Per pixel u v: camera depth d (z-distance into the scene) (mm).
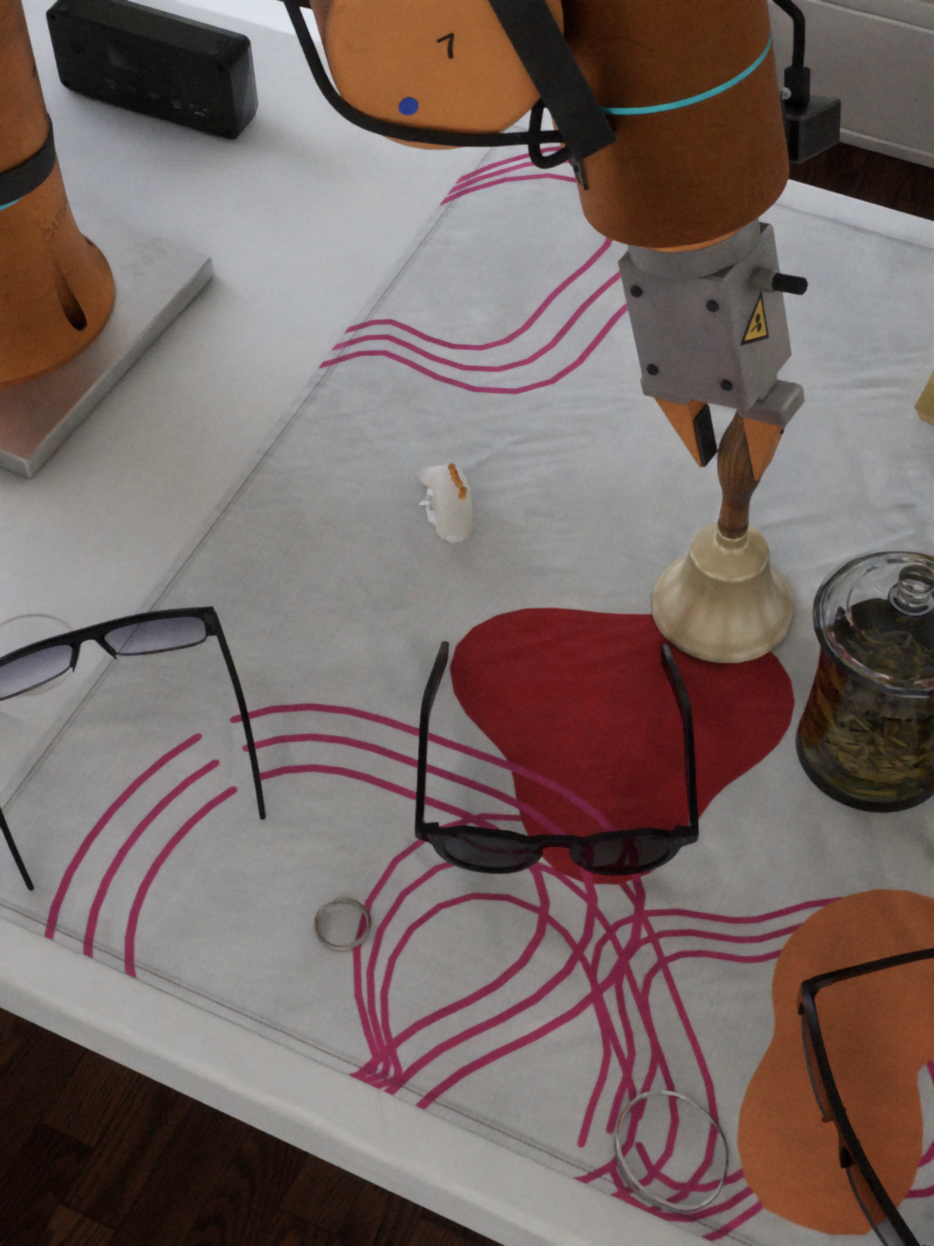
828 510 1196
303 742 1099
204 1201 1706
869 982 1004
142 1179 1719
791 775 1080
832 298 1309
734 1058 979
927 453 1223
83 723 1109
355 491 1212
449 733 1101
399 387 1265
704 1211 933
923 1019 991
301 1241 1683
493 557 1178
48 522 1201
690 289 941
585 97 840
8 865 1054
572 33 841
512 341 1289
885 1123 958
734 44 842
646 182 877
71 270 1249
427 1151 954
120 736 1103
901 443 1229
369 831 1063
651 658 1130
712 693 1115
